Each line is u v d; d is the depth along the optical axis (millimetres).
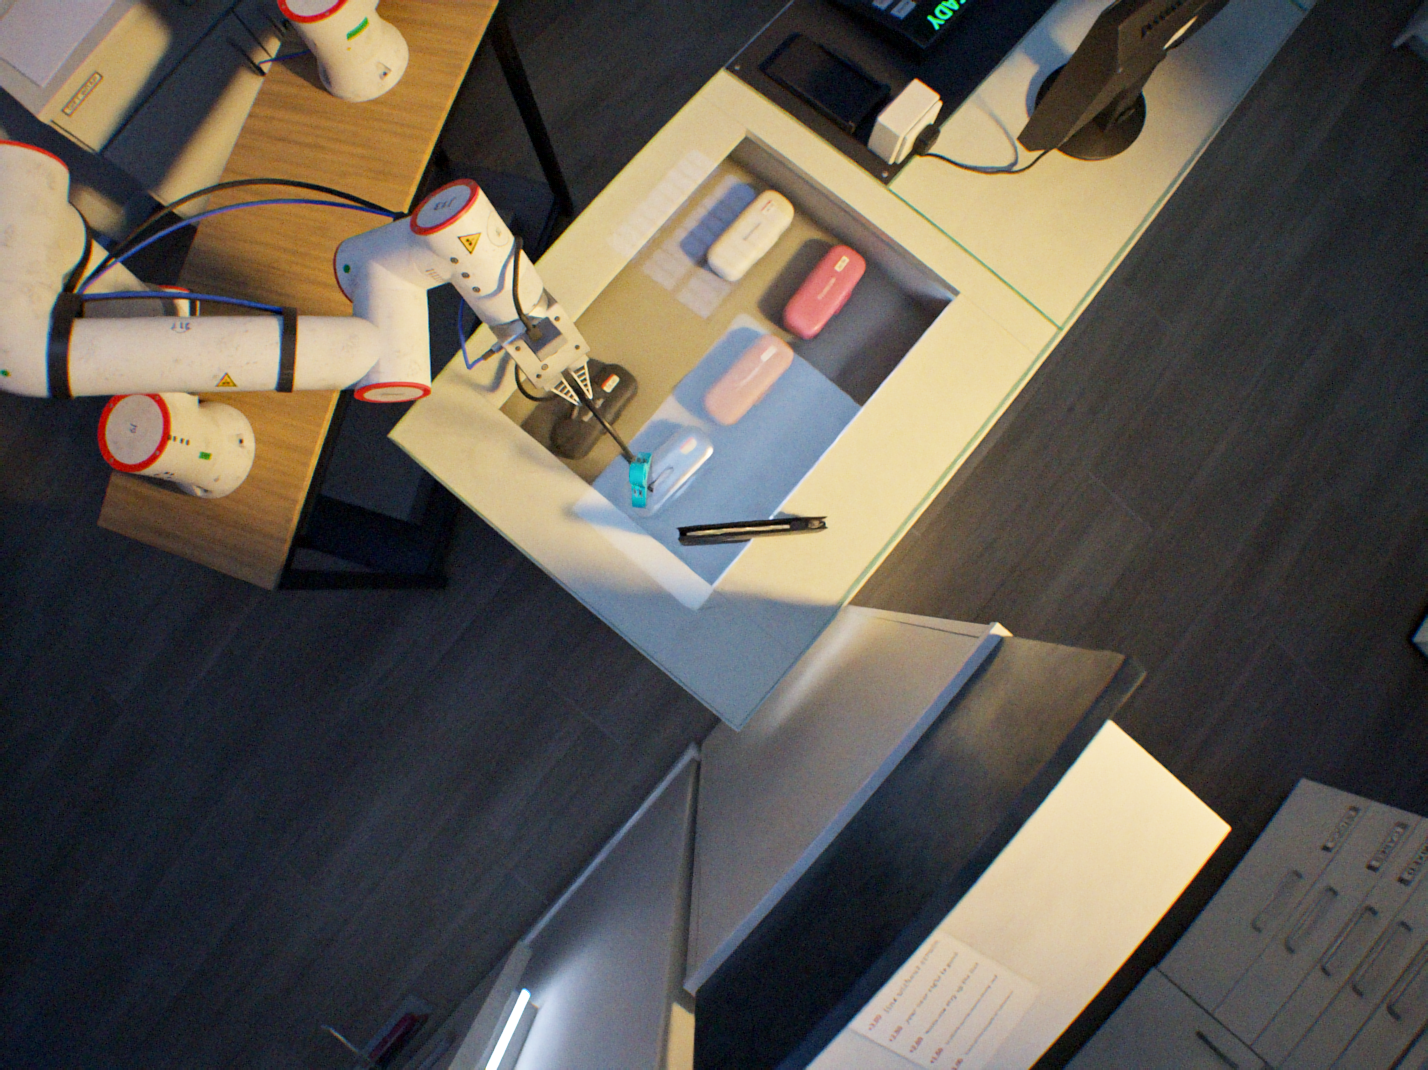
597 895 1725
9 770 2188
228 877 2177
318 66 1275
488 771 2188
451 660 2199
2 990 2162
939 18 1258
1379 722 2184
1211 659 2194
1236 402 2221
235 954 2168
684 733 2191
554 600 2204
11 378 712
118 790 2186
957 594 2202
